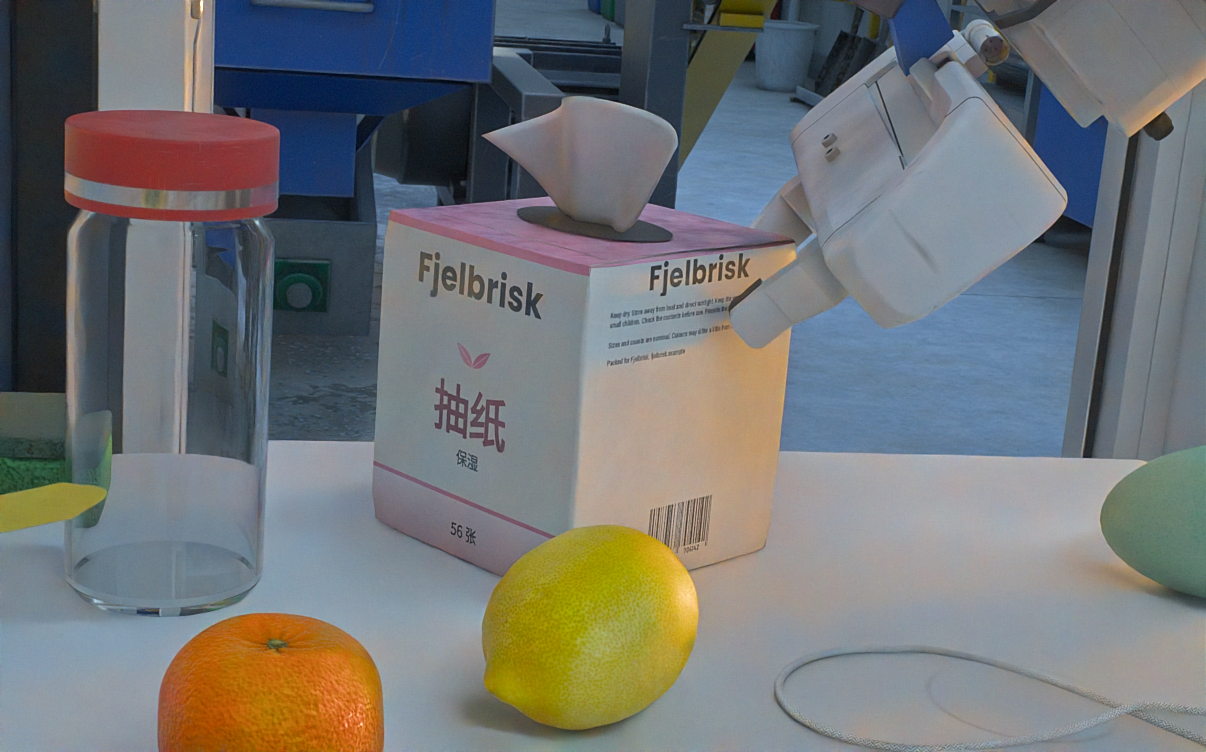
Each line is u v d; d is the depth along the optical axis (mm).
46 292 2147
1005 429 3801
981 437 3734
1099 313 2412
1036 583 777
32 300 2147
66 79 2094
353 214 4032
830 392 3973
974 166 650
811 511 842
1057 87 705
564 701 590
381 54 3652
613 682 590
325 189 3897
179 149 636
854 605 738
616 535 611
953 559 796
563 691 588
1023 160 658
